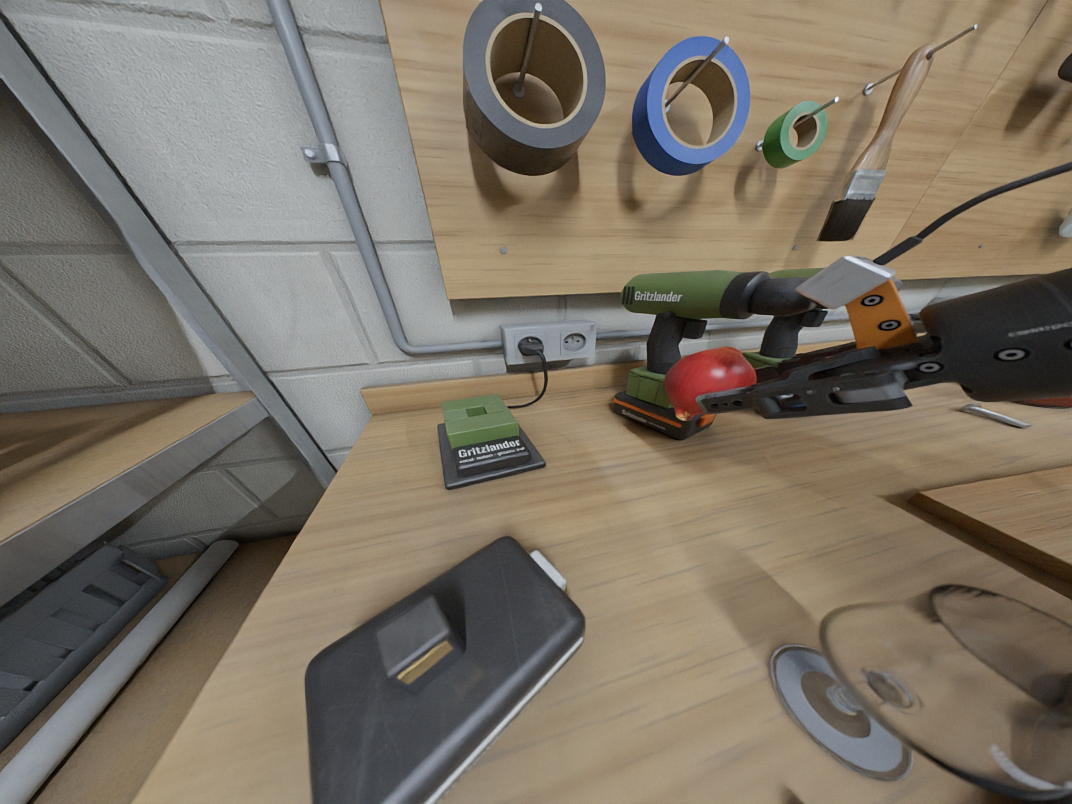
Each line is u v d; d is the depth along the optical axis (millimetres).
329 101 265
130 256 294
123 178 263
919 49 286
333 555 216
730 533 223
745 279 243
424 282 373
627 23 256
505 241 334
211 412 321
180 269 297
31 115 209
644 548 213
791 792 111
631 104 289
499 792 113
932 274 534
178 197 278
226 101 251
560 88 250
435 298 387
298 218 307
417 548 219
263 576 489
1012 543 198
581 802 111
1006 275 644
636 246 374
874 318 158
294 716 135
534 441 360
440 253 326
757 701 135
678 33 267
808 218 408
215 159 269
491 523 240
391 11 222
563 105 260
